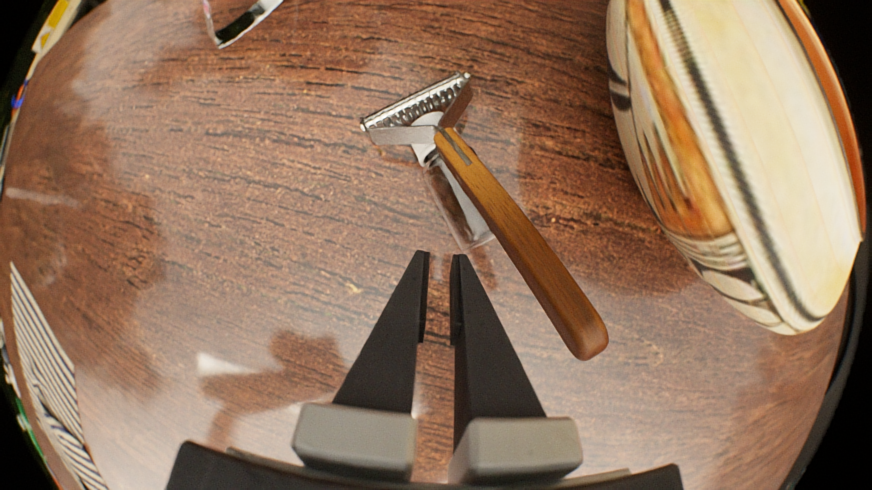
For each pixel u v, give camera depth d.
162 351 0.225
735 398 0.201
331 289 0.222
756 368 0.201
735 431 0.198
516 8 0.226
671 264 0.212
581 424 0.209
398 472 0.052
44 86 0.264
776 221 0.076
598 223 0.216
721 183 0.091
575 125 0.220
